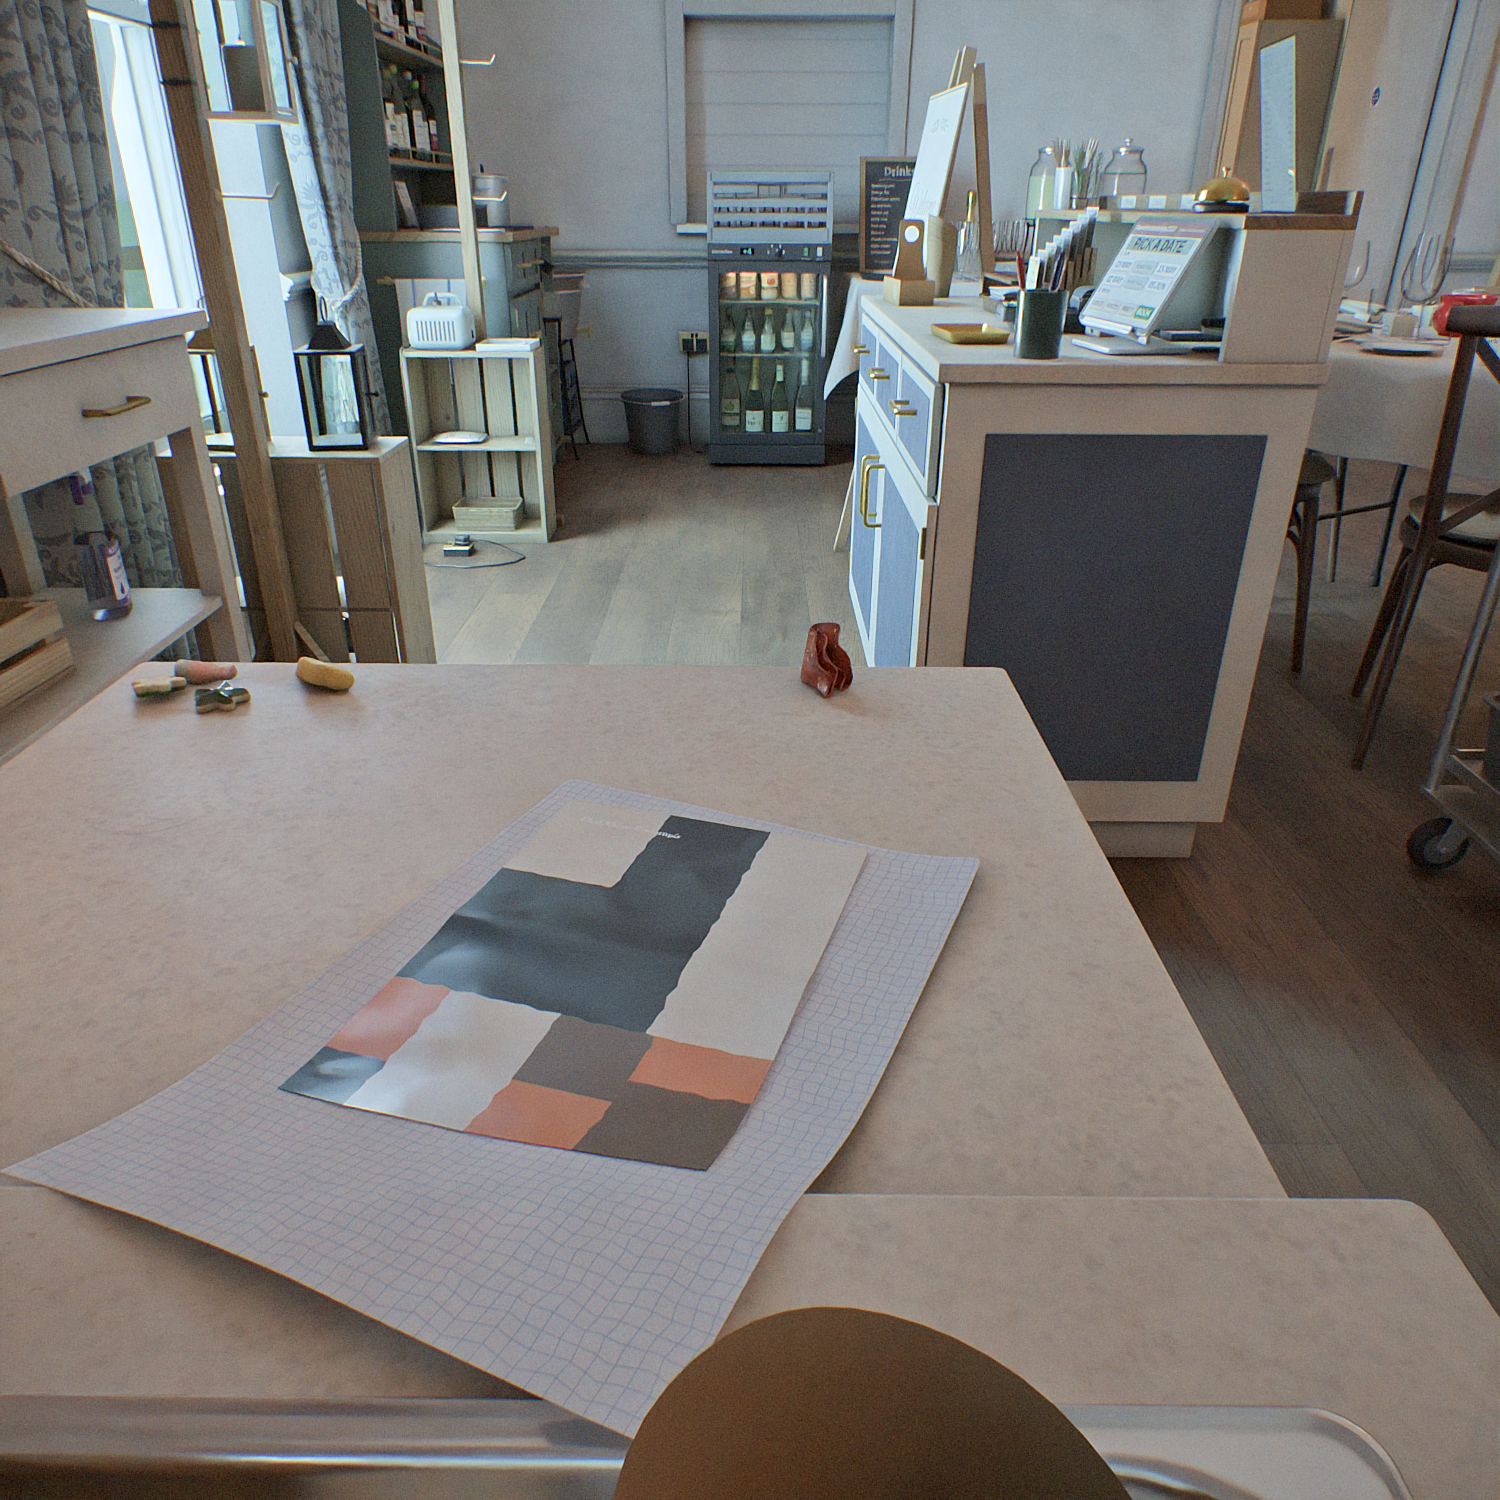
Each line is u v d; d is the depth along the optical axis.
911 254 2.458
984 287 2.669
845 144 4.976
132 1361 0.259
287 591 2.137
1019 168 4.843
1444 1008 1.606
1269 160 1.610
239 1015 0.397
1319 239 1.508
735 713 0.634
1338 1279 0.280
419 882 0.475
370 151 3.589
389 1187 0.305
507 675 0.684
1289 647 2.913
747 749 0.592
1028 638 1.760
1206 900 1.853
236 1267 0.282
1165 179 4.857
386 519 2.120
